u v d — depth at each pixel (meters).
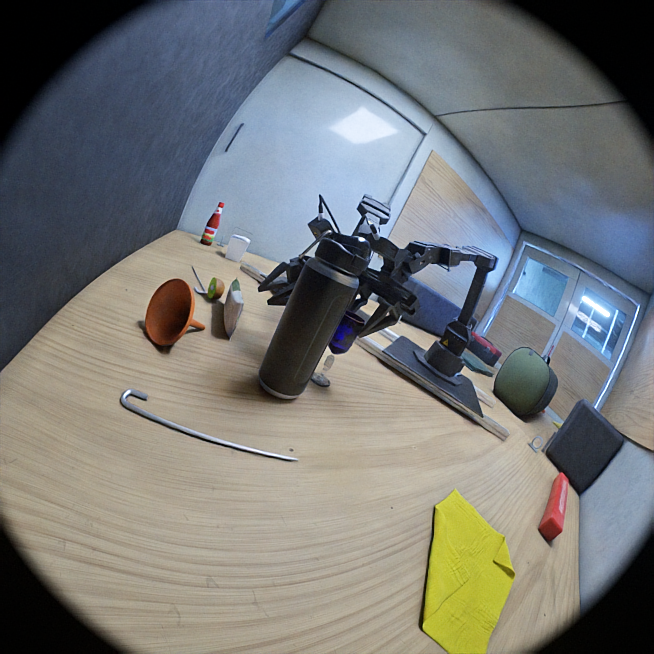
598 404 1.090
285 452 0.289
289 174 1.300
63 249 0.190
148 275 0.522
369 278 0.513
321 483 0.266
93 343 0.243
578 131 0.394
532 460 0.558
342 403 0.454
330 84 0.999
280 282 0.491
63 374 0.164
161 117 0.279
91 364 0.215
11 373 0.090
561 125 0.456
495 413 0.830
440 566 0.171
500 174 1.496
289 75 0.886
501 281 2.418
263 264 1.269
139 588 0.057
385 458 0.358
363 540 0.204
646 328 0.552
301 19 0.372
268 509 0.203
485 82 0.563
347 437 0.370
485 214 1.875
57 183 0.109
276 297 0.422
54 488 0.069
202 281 0.664
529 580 0.124
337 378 0.533
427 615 0.098
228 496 0.195
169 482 0.171
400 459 0.369
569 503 0.343
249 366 0.422
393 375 0.698
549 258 1.883
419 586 0.146
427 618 0.094
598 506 0.224
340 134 1.245
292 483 0.249
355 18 0.428
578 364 1.445
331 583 0.140
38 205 0.093
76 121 0.079
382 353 0.764
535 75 0.305
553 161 0.781
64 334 0.205
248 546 0.153
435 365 0.790
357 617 0.102
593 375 1.248
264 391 0.381
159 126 0.303
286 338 0.341
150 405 0.237
